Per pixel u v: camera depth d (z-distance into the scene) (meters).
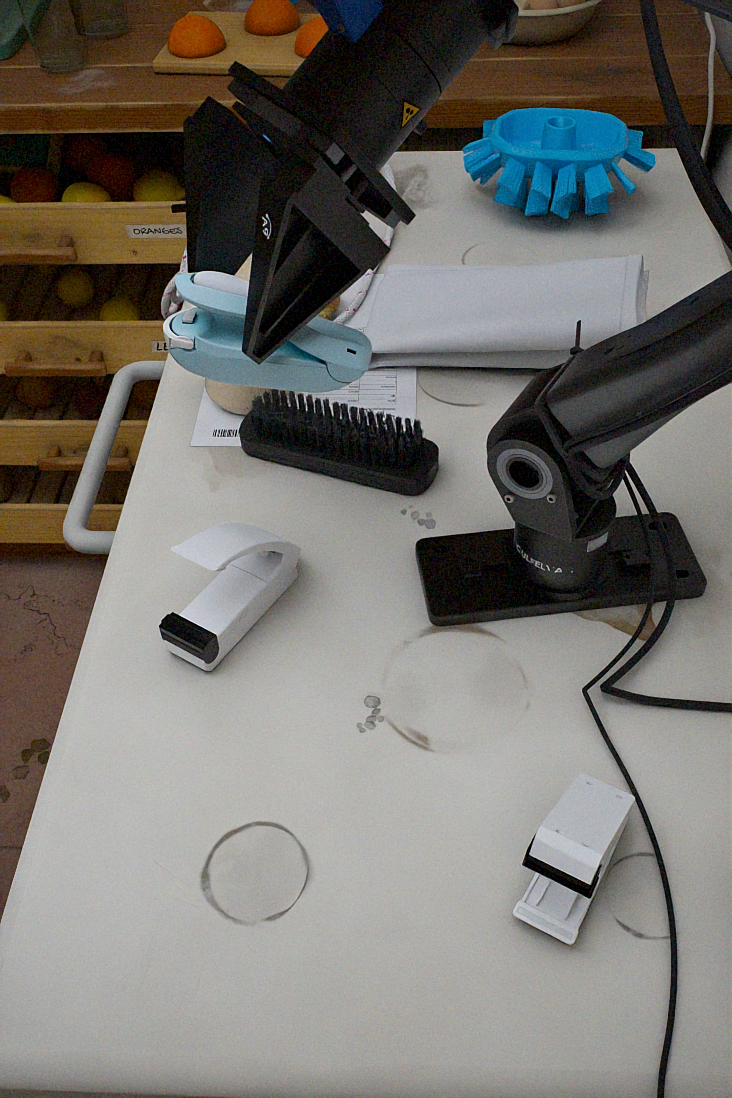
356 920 0.553
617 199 1.081
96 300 1.676
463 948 0.540
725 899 0.554
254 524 0.764
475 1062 0.502
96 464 0.845
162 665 0.676
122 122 1.263
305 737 0.634
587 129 1.050
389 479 0.774
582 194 1.091
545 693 0.651
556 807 0.534
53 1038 0.516
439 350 0.859
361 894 0.563
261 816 0.597
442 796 0.603
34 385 1.752
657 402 0.535
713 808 0.591
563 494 0.614
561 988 0.525
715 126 1.330
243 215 0.554
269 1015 0.520
